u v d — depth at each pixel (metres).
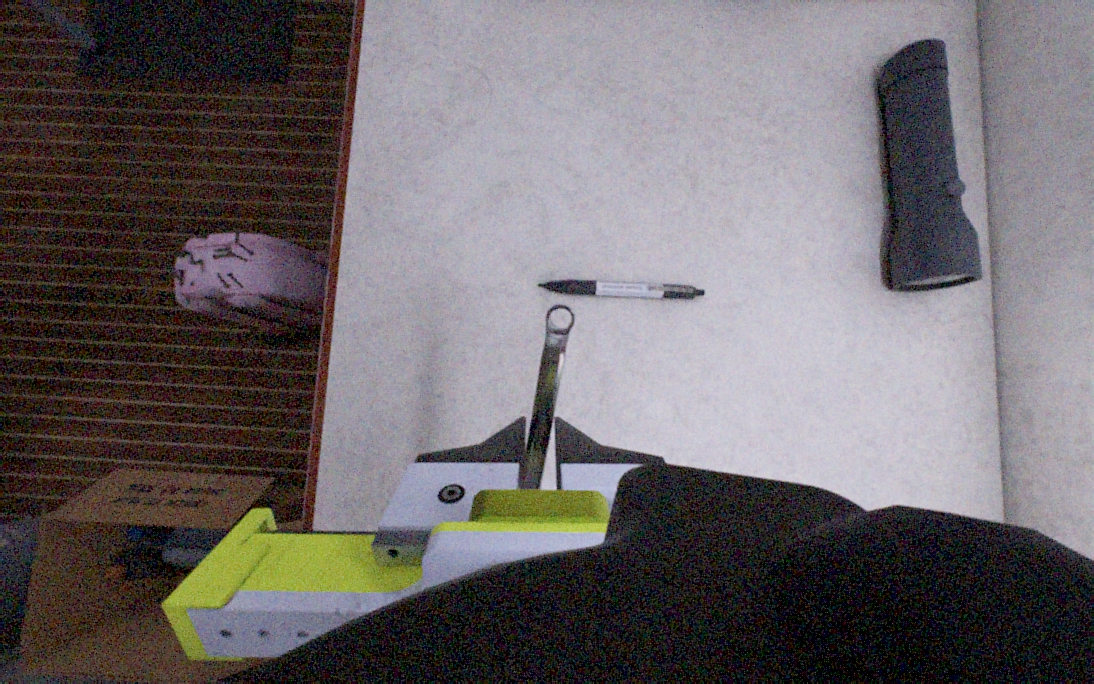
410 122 0.330
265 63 1.184
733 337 0.308
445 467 0.127
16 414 1.103
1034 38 0.291
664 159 0.323
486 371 0.309
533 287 0.315
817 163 0.320
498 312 0.314
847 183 0.318
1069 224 0.266
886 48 0.328
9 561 0.868
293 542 0.112
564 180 0.323
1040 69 0.287
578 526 0.091
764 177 0.320
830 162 0.320
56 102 1.188
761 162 0.321
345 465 0.305
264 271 0.764
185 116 1.176
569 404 0.306
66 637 0.812
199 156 1.164
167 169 1.162
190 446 1.086
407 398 0.309
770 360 0.306
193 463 1.081
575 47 0.333
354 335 0.314
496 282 0.316
